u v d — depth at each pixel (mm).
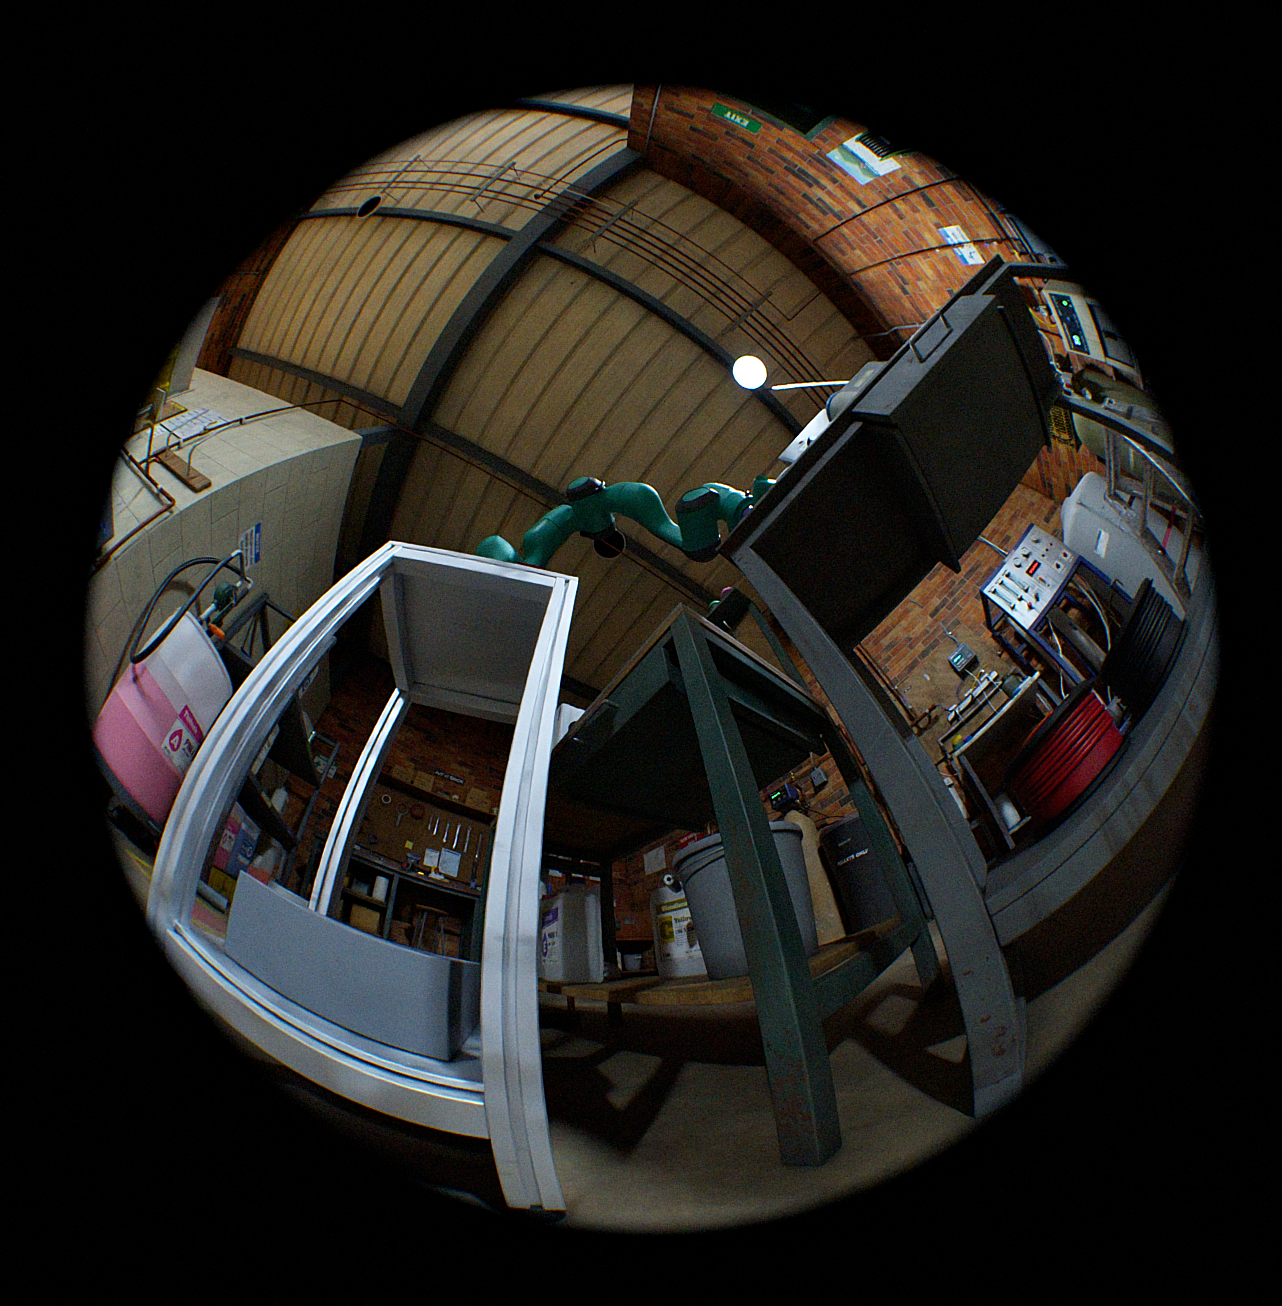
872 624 728
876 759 252
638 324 1966
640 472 2848
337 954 122
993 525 1866
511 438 2483
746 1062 311
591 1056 421
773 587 476
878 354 1972
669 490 2991
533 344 1956
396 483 2378
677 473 2882
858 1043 237
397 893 2182
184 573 404
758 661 700
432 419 2208
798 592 690
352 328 1275
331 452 1216
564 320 1852
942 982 264
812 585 681
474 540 3043
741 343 2090
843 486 540
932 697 2047
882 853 523
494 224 933
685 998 256
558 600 526
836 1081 149
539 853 233
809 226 884
